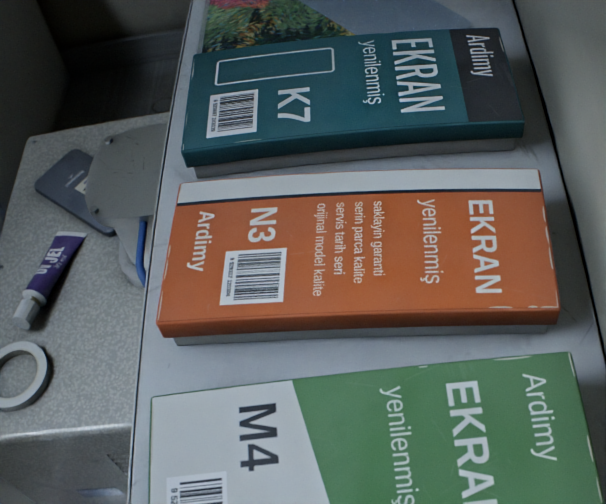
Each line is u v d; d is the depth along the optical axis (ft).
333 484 1.099
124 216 2.081
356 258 1.244
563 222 1.387
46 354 2.346
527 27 1.578
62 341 2.363
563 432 1.127
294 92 1.400
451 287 1.221
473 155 1.450
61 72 4.401
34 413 2.267
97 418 2.258
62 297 2.428
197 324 1.210
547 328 1.286
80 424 2.251
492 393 1.151
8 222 2.564
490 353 1.282
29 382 2.308
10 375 2.319
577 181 1.349
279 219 1.277
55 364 2.331
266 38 1.594
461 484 1.098
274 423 1.134
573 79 1.276
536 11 1.471
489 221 1.272
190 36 1.616
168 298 1.219
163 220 1.397
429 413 1.139
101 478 2.598
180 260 1.248
